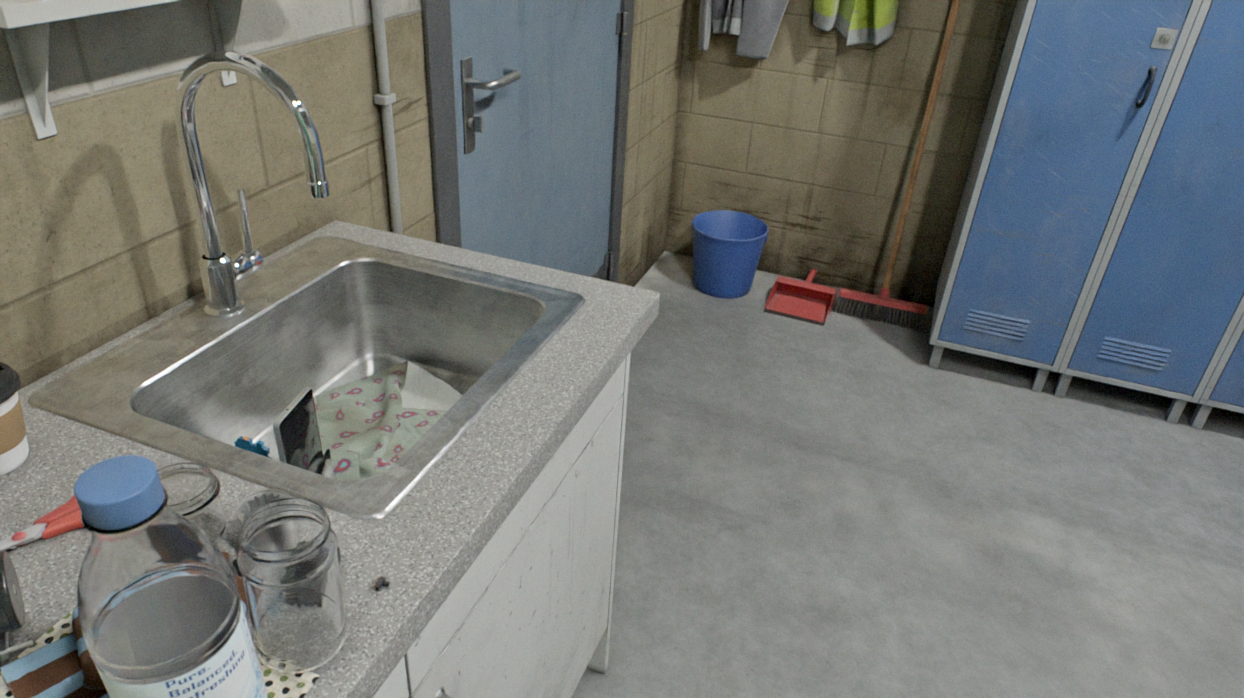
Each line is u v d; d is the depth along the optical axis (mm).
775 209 3310
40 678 654
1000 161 2458
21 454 865
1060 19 2239
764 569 2021
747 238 3319
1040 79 2322
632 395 2629
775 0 2908
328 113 1378
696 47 3127
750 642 1832
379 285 1343
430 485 876
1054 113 2348
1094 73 2268
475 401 1005
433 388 1317
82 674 658
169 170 1111
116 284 1075
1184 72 2195
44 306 990
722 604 1920
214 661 527
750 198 3327
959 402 2692
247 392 1163
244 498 772
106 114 1007
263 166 1269
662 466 2336
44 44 877
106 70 994
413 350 1375
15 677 651
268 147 1269
